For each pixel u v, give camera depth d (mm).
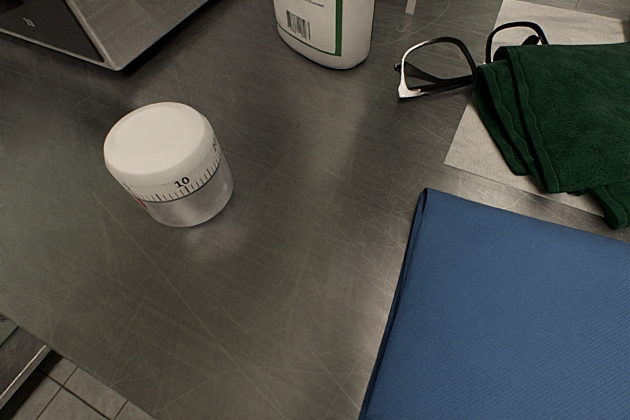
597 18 337
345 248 209
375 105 278
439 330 174
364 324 184
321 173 241
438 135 258
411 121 267
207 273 202
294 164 247
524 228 196
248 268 203
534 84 238
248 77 303
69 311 192
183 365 175
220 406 165
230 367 174
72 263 209
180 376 172
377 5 364
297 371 172
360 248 208
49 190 240
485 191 229
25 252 214
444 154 248
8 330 846
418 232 203
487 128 257
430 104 277
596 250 188
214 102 286
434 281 187
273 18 356
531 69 241
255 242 213
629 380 160
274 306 190
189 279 201
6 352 840
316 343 179
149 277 202
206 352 178
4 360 830
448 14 350
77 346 182
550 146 221
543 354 168
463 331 174
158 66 316
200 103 286
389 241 210
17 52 335
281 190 234
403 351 168
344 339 180
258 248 210
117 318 189
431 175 237
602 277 184
